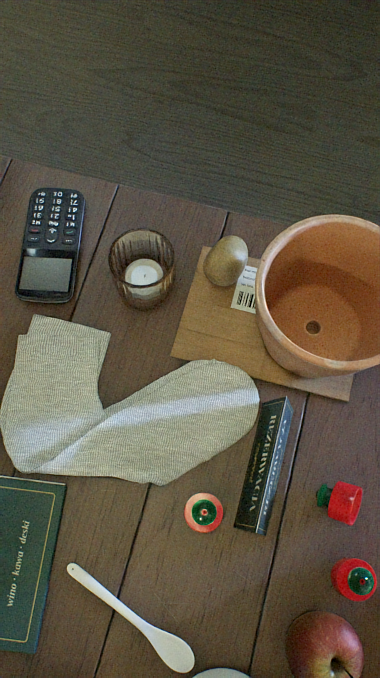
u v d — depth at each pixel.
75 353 0.567
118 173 1.502
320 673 0.436
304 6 1.693
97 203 0.627
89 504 0.528
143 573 0.511
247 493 0.521
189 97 1.582
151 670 0.487
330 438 0.552
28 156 1.512
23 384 0.556
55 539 0.512
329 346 0.568
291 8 1.690
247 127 1.555
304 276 0.571
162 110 1.567
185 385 0.559
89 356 0.566
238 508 0.528
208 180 1.500
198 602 0.504
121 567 0.512
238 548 0.519
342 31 1.666
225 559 0.516
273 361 0.570
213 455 0.542
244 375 0.561
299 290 0.586
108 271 0.602
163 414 0.549
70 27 1.651
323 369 0.468
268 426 0.529
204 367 0.562
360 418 0.559
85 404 0.548
